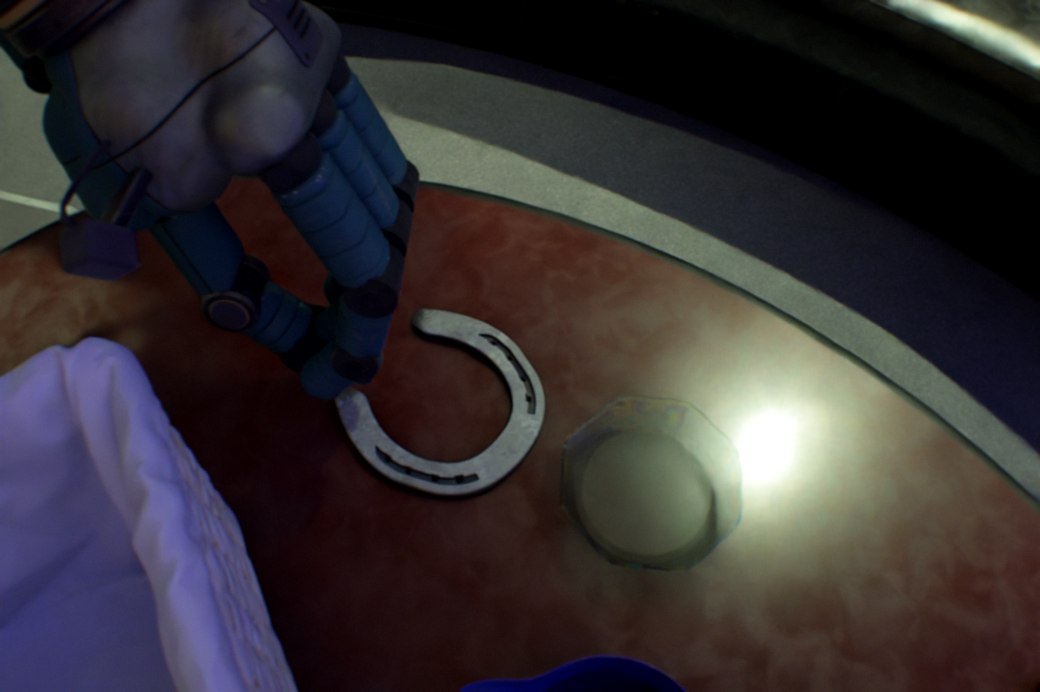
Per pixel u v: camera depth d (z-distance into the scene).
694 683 0.459
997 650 0.463
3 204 0.961
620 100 1.437
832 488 0.520
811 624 0.475
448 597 0.486
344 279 0.385
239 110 0.315
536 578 0.492
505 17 1.494
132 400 0.325
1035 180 0.963
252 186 0.650
